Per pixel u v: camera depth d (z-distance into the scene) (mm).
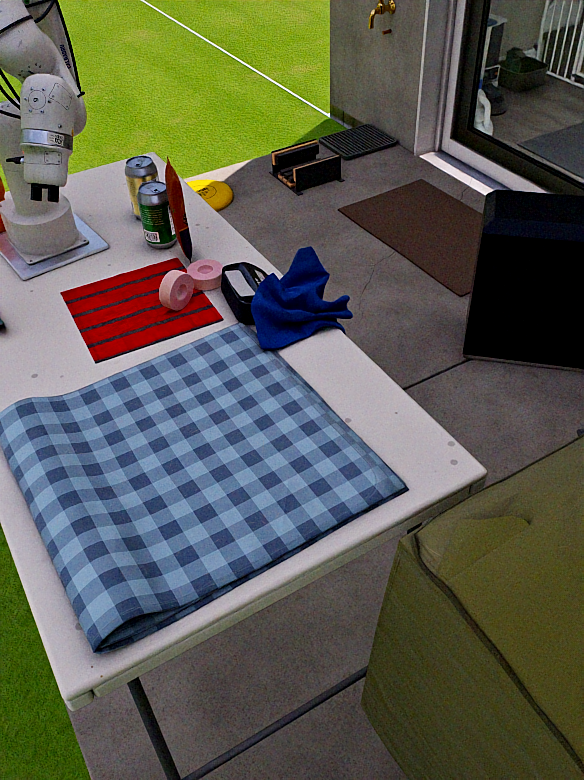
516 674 730
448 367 2263
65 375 1174
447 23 2988
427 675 941
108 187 1645
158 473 1006
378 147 3373
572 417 2084
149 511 958
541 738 727
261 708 1503
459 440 2034
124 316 1283
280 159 3175
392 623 975
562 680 696
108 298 1325
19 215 1387
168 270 1386
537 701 712
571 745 685
